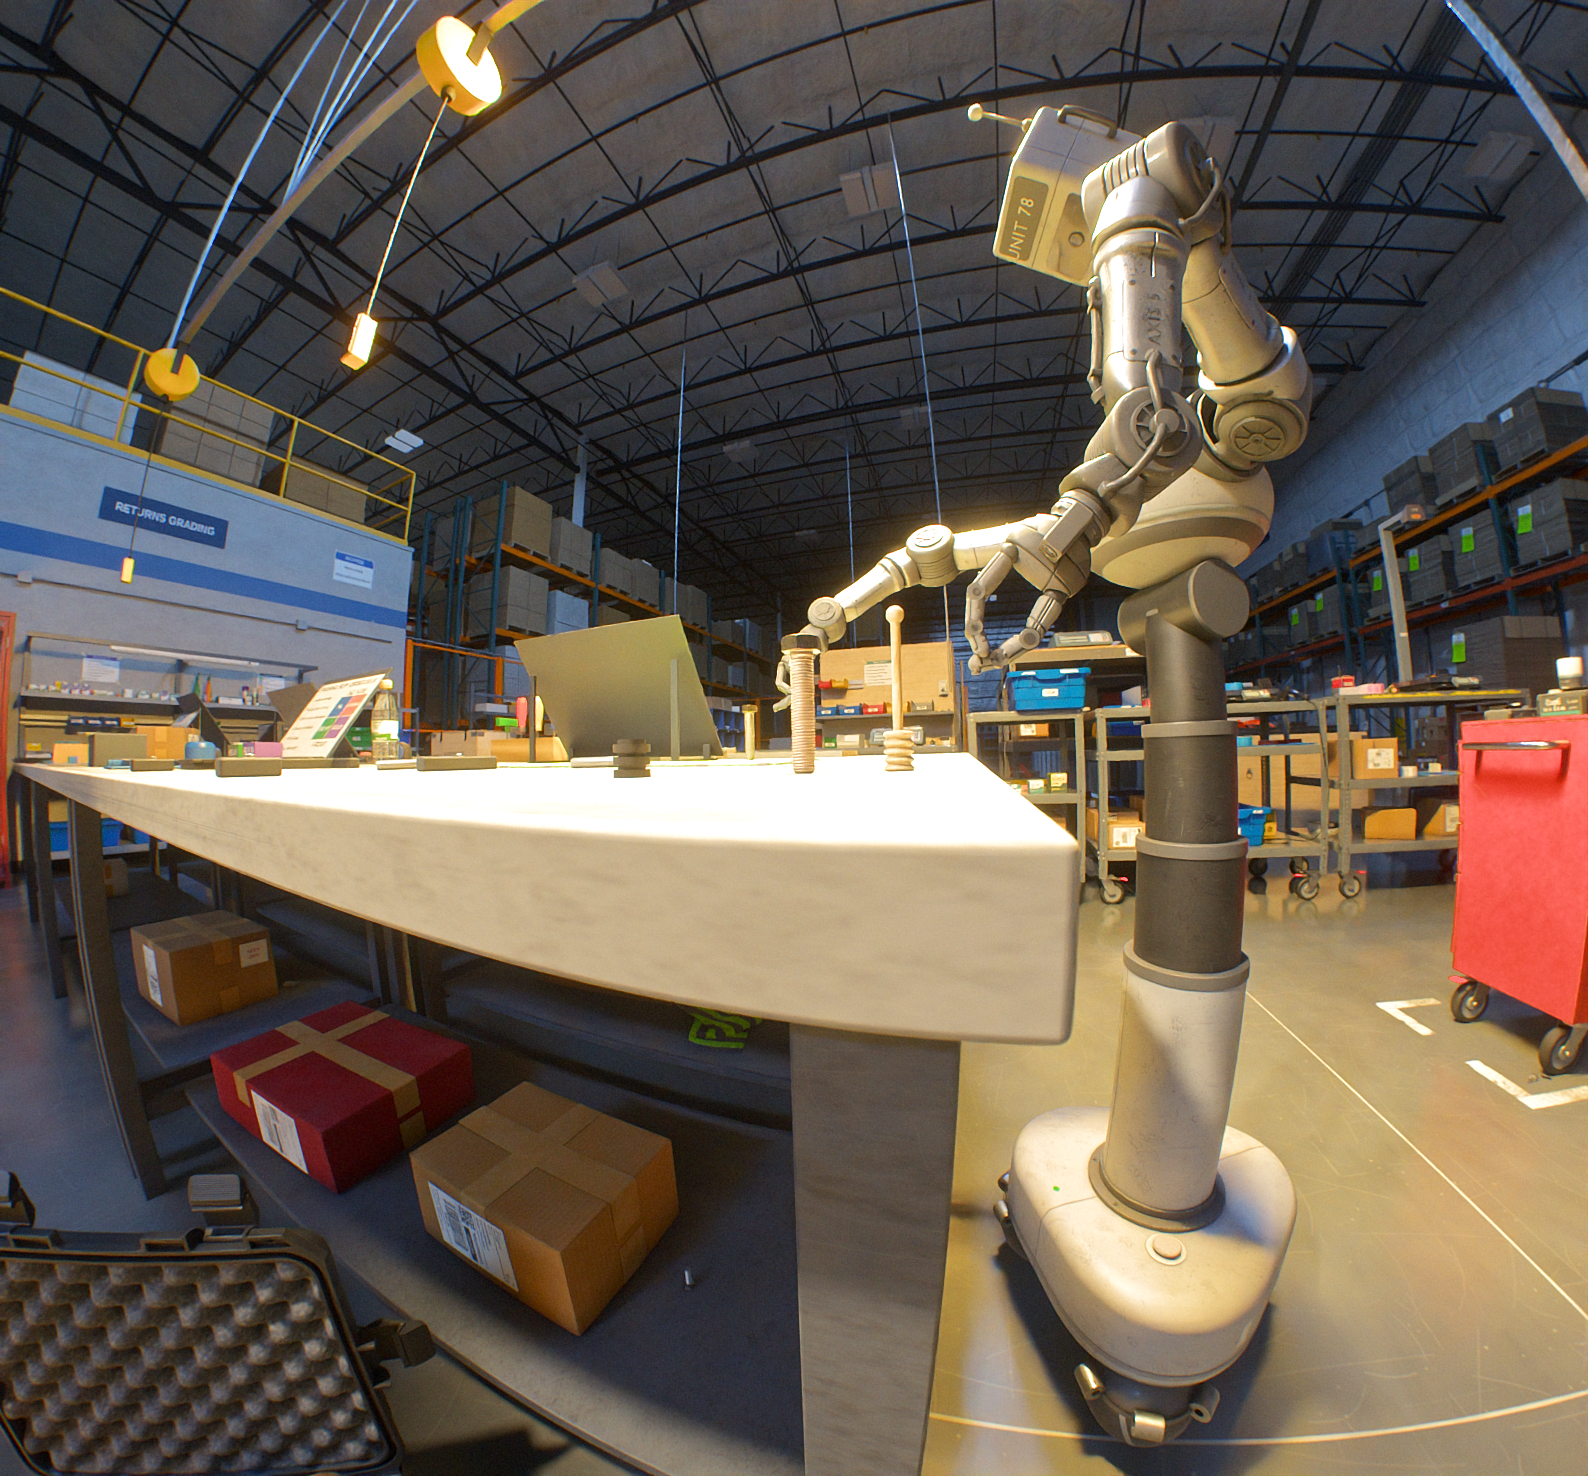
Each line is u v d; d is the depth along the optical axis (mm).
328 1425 240
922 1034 77
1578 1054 596
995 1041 74
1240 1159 529
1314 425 9906
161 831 207
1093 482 272
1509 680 4113
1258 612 12044
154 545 3047
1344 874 2053
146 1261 205
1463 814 997
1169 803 532
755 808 126
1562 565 3774
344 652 4908
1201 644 517
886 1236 113
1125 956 573
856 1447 111
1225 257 278
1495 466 4754
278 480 4517
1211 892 489
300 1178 539
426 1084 722
